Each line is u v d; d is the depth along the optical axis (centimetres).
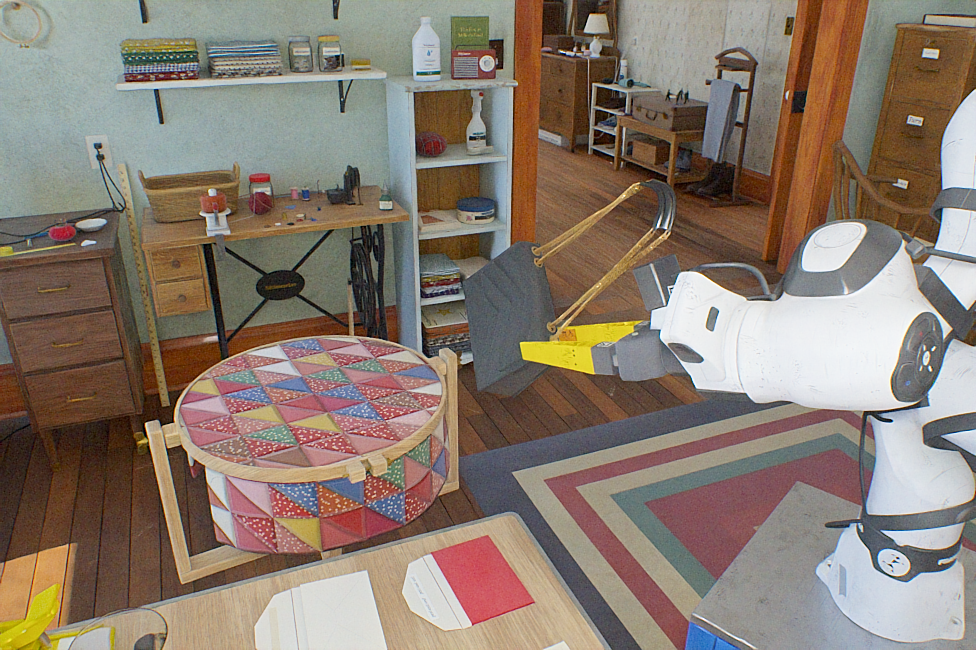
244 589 101.9
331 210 263.0
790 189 403.5
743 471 249.8
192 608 98.7
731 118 520.9
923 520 89.0
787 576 106.1
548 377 309.2
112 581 203.5
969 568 107.4
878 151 373.2
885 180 336.3
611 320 360.8
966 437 81.7
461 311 314.2
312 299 308.6
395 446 120.8
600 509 231.8
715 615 99.5
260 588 102.1
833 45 361.9
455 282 293.8
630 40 663.7
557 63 698.6
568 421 278.7
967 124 68.2
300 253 299.1
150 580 204.0
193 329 294.8
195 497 236.9
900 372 53.7
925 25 339.0
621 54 690.4
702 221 508.3
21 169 250.9
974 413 80.0
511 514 116.4
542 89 734.9
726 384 63.1
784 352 58.6
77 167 257.1
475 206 289.0
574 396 295.3
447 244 315.8
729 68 511.9
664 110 562.2
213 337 297.7
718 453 259.3
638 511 231.0
